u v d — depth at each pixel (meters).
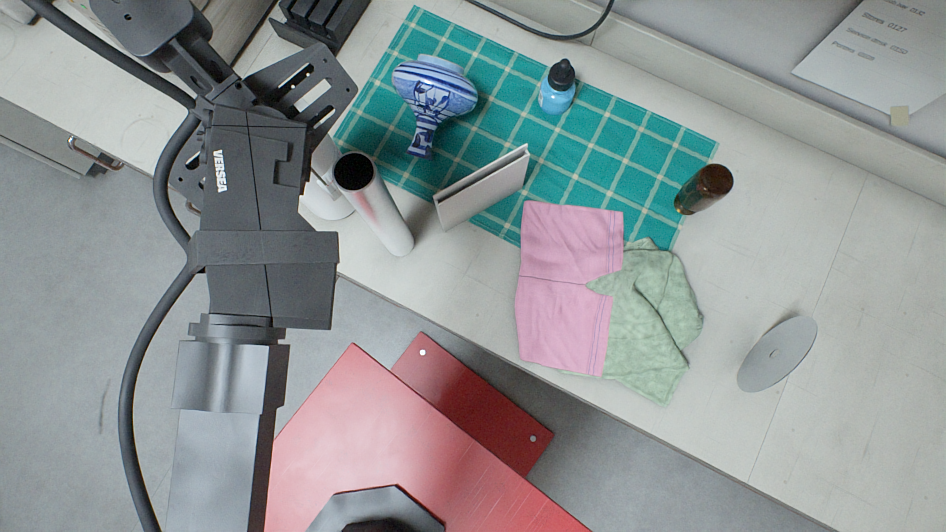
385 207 0.486
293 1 0.702
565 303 0.643
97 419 1.496
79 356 1.531
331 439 0.654
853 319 0.651
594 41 0.712
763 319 0.651
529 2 0.703
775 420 0.627
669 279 0.629
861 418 0.628
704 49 0.652
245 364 0.233
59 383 1.516
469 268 0.664
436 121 0.648
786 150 0.696
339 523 0.627
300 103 0.490
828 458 0.619
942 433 0.624
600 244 0.664
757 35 0.594
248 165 0.238
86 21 0.735
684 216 0.677
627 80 0.717
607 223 0.673
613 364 0.618
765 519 1.443
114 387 1.513
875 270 0.664
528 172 0.689
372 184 0.426
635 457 1.475
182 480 0.230
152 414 1.498
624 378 0.624
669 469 1.469
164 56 0.285
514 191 0.677
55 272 1.581
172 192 1.631
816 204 0.681
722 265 0.665
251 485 0.230
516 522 0.635
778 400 0.632
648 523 1.441
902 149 0.626
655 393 0.629
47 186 1.635
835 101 0.628
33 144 1.379
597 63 0.722
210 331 0.225
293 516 0.637
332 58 0.345
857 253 0.668
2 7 0.687
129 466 0.265
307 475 0.646
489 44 0.726
